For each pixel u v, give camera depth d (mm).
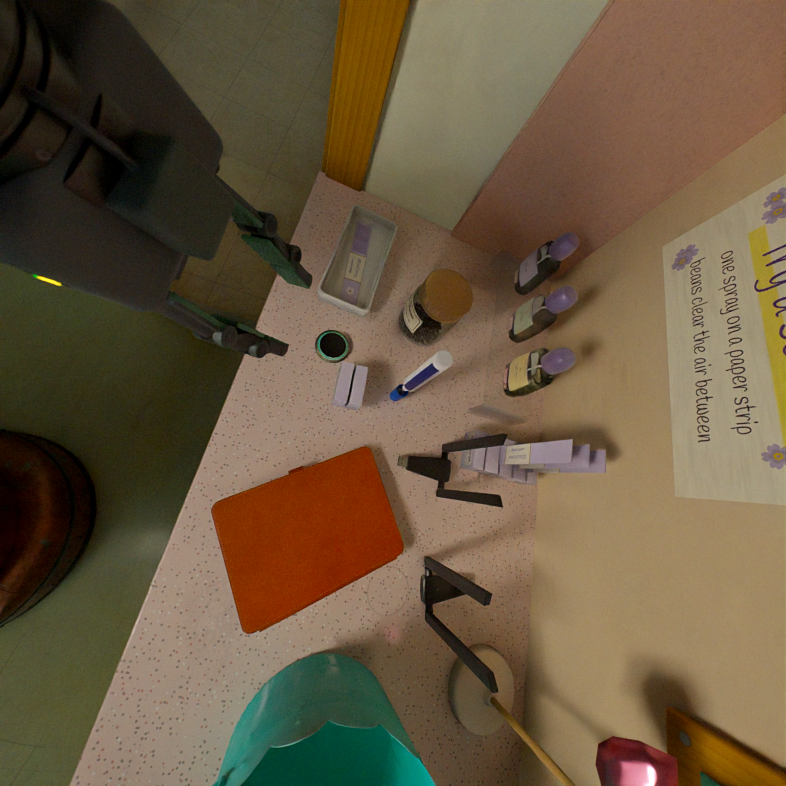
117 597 935
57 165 104
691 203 379
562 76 325
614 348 420
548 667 375
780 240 287
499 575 422
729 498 268
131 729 284
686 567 282
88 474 961
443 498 425
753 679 227
